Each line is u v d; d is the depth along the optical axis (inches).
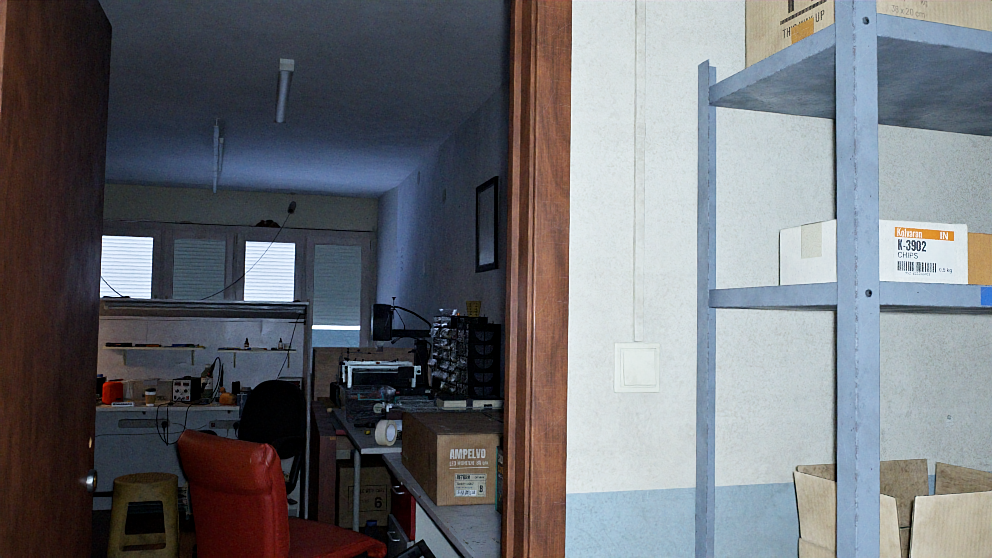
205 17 141.15
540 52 50.88
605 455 51.55
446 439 101.87
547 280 50.38
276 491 107.67
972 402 60.00
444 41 151.95
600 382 51.66
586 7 52.48
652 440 52.51
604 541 51.29
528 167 51.06
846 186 39.48
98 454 213.91
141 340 218.10
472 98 190.88
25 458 54.59
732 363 54.39
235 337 224.95
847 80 39.60
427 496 106.92
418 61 164.03
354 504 188.42
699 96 53.37
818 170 56.97
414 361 221.20
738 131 55.27
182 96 192.53
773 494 54.87
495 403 127.24
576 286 51.47
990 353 60.68
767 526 54.64
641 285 52.27
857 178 38.90
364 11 137.58
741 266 54.89
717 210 54.55
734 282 54.69
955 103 51.62
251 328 226.25
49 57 57.44
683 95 54.20
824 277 44.36
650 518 52.24
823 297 41.67
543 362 50.08
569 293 51.32
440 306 234.93
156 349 213.61
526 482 49.97
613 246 52.30
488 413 124.82
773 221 55.75
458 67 167.55
